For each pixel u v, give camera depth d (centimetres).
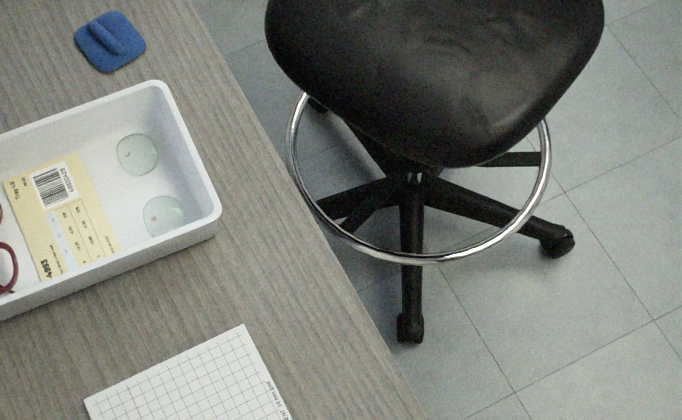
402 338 189.3
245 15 227.0
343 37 144.8
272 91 218.2
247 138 107.1
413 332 184.3
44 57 111.6
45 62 111.3
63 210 102.9
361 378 95.6
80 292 99.4
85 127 104.6
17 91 109.7
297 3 147.6
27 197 103.5
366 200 180.8
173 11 114.3
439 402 188.1
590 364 191.3
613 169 209.7
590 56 146.2
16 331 97.7
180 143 104.0
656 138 212.9
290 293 99.4
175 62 111.3
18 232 102.0
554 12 146.4
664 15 226.9
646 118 215.1
